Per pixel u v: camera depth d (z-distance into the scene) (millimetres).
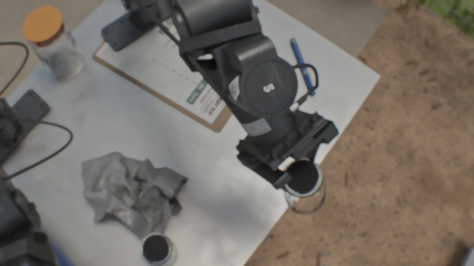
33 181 797
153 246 684
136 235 766
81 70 886
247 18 441
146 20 889
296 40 919
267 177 481
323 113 859
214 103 858
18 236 503
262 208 789
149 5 860
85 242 758
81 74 882
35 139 828
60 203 783
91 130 837
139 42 907
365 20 1984
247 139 526
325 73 892
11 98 861
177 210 736
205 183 804
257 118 468
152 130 840
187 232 771
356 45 1930
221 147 830
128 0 794
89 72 884
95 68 888
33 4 1998
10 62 1875
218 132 839
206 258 755
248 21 448
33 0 2008
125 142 830
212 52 417
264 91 389
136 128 841
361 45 1931
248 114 467
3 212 475
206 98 861
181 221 778
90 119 846
